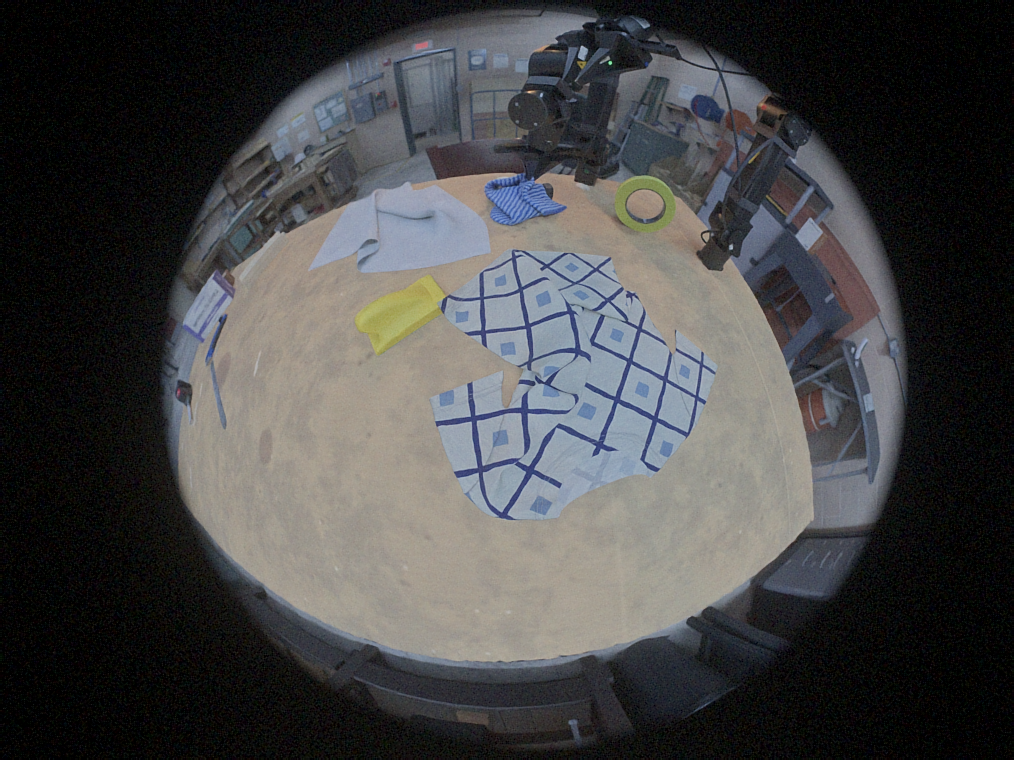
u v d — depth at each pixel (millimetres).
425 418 250
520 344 288
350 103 1245
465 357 281
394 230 377
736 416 272
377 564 179
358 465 221
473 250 352
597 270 348
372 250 350
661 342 305
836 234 526
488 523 214
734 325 338
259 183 1330
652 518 220
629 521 219
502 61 1349
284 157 1395
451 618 164
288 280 331
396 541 194
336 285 321
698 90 951
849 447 630
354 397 251
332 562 167
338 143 1713
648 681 371
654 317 323
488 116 2138
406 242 360
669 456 247
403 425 245
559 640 159
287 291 318
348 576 164
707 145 1388
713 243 348
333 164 1327
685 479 238
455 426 247
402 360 274
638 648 649
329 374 260
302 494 194
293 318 292
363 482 215
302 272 339
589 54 87
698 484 235
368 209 398
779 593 487
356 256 350
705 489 233
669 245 406
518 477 232
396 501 212
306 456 214
